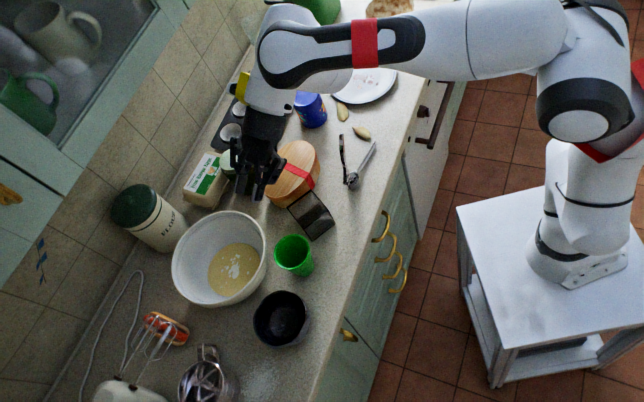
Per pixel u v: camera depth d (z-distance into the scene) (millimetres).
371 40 636
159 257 1252
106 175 1148
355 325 1325
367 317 1443
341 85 798
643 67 637
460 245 1448
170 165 1342
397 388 1801
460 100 2170
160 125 1276
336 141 1300
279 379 1023
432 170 1850
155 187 1306
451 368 1790
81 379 1135
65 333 1137
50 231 1044
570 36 614
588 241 829
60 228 1064
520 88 2329
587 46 606
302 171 1192
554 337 1096
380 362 1861
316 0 1404
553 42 591
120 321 1186
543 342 1105
